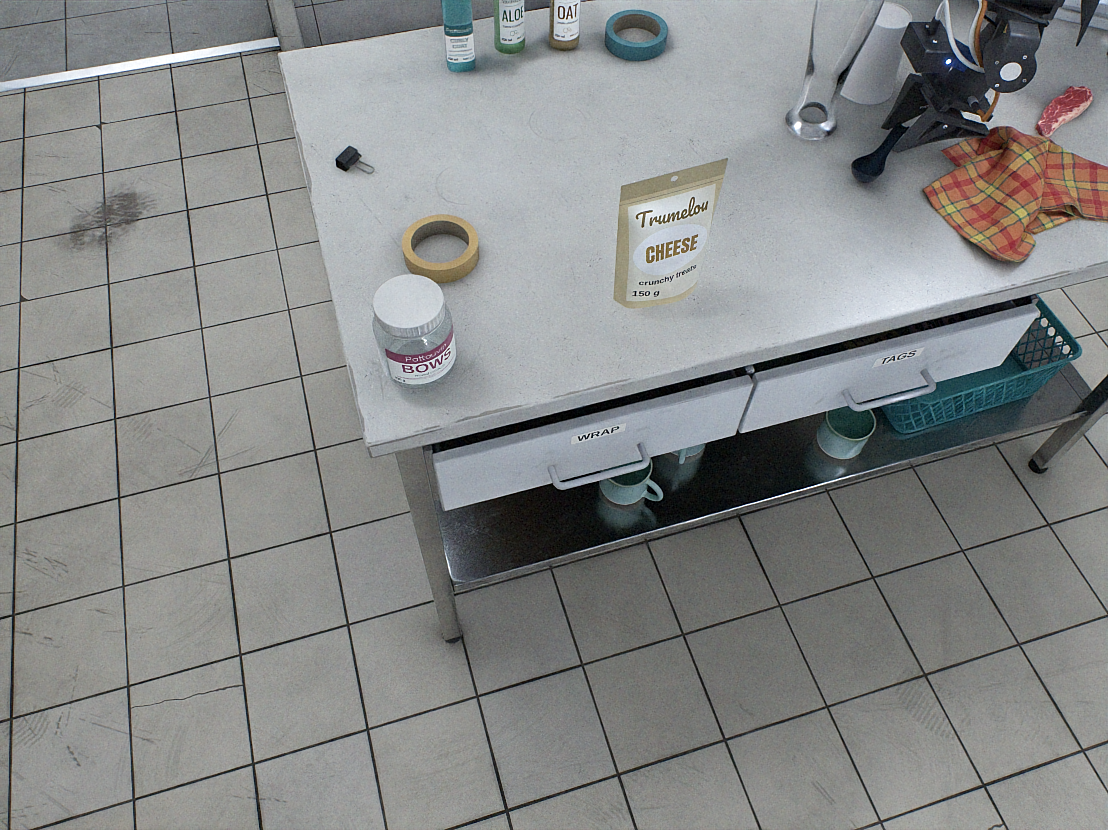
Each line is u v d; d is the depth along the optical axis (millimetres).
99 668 1660
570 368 1062
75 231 2263
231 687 1644
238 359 2051
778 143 1285
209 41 2697
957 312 1153
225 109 2527
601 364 1066
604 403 1284
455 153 1264
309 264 2213
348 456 1915
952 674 1675
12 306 2127
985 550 1815
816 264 1158
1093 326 2138
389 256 1156
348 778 1561
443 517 1573
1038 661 1691
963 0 1485
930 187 1224
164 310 2127
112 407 1975
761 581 1772
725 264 1156
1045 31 1441
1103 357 2088
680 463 1588
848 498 1876
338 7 2607
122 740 1590
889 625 1726
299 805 1536
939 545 1819
